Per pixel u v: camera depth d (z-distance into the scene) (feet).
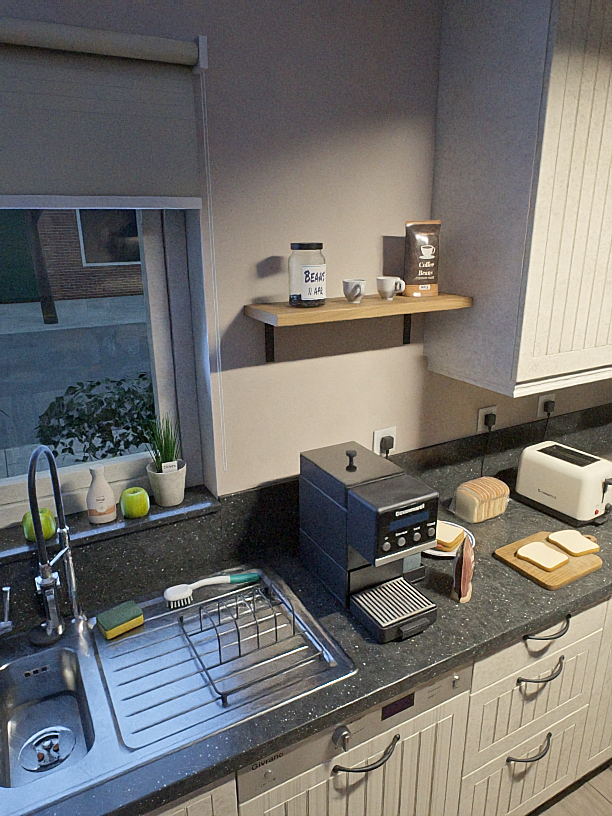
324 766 3.922
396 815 4.499
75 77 3.767
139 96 3.972
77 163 3.897
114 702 3.812
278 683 3.956
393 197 5.222
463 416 6.436
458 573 4.694
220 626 4.518
